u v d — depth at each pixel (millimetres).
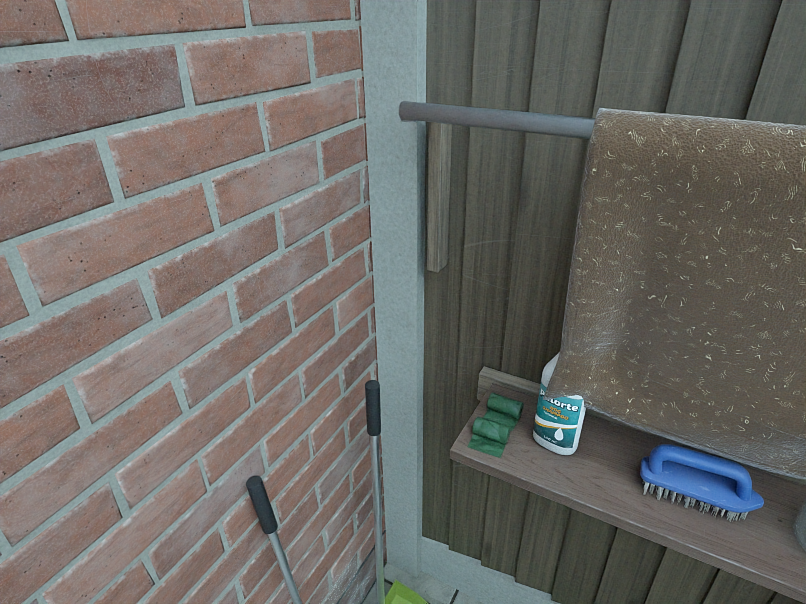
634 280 681
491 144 843
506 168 853
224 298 707
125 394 603
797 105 633
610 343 752
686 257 624
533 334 972
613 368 769
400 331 1085
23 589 549
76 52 473
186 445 708
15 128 443
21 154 454
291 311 847
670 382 719
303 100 747
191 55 572
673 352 696
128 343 593
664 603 1116
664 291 662
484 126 687
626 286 690
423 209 952
